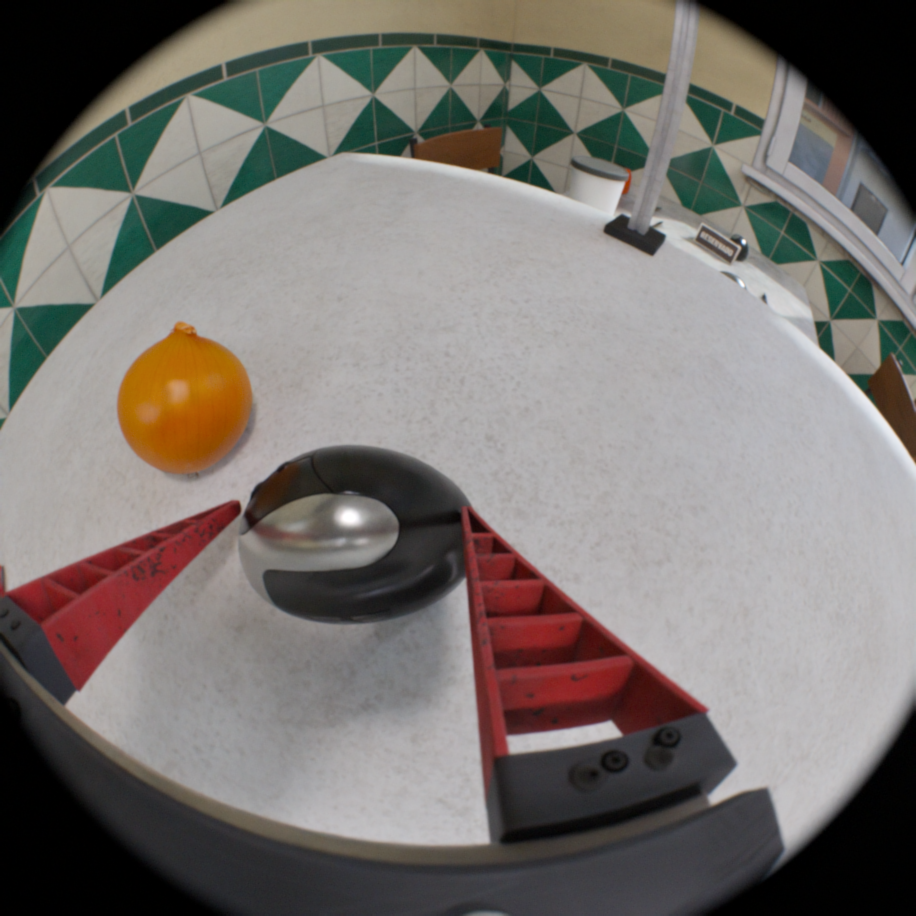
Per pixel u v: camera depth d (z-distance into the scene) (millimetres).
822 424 223
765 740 113
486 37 575
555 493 188
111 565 79
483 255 293
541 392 219
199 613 149
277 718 129
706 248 650
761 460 202
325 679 141
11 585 121
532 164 1070
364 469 130
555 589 83
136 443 135
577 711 58
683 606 158
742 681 135
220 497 181
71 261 292
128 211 345
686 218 741
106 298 304
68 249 271
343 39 371
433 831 106
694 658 145
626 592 163
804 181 479
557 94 771
